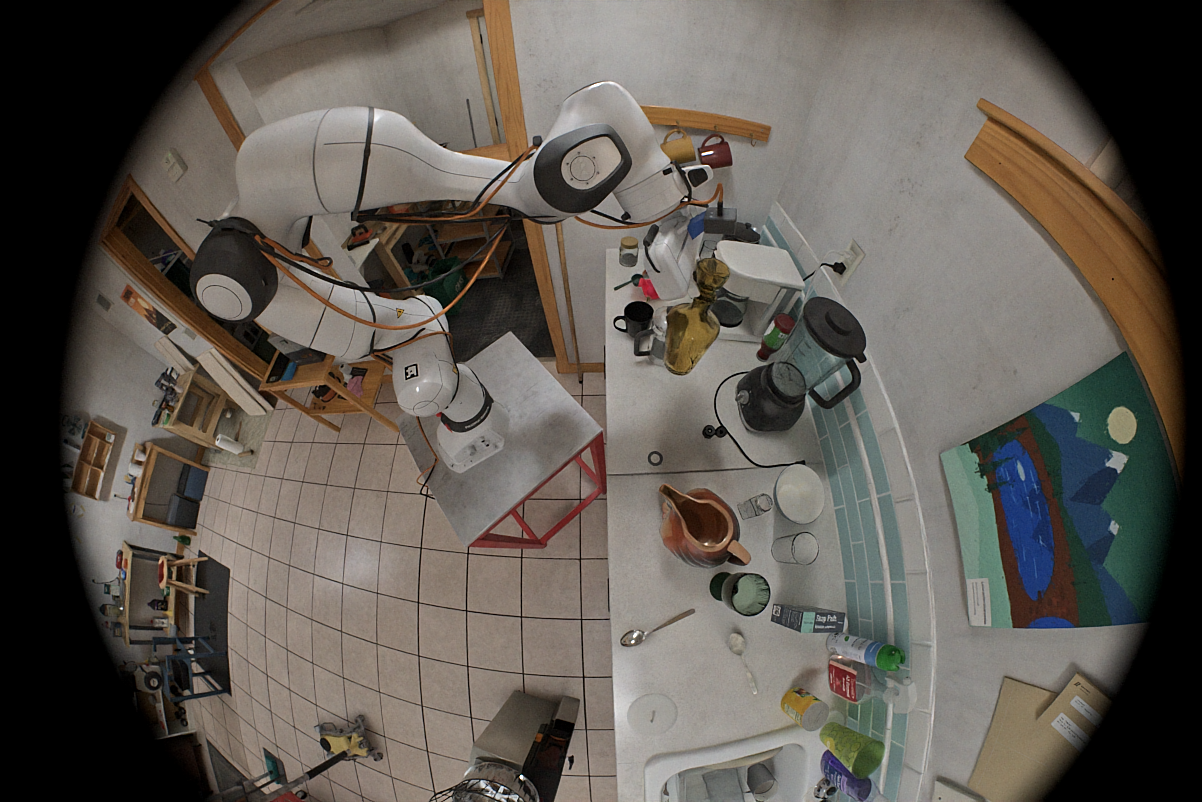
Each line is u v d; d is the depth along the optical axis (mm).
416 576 1340
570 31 388
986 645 200
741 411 769
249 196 103
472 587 1350
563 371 1874
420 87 1400
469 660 1180
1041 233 129
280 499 1403
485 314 2105
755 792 430
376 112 134
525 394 811
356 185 160
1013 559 196
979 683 181
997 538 232
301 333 258
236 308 140
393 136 155
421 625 1228
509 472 720
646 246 316
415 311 424
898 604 419
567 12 339
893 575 452
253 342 1475
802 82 463
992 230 211
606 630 1302
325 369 1049
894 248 437
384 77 1108
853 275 583
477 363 851
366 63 870
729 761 424
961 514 310
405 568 1350
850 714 439
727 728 467
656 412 794
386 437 1668
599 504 1572
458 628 1248
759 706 488
